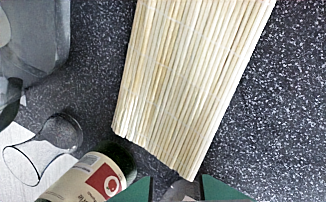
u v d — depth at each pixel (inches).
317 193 13.59
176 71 13.82
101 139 18.86
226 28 11.84
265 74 12.31
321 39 10.82
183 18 12.48
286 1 10.81
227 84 12.83
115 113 16.80
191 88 13.78
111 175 16.79
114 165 17.12
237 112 13.66
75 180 15.94
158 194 18.66
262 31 11.63
